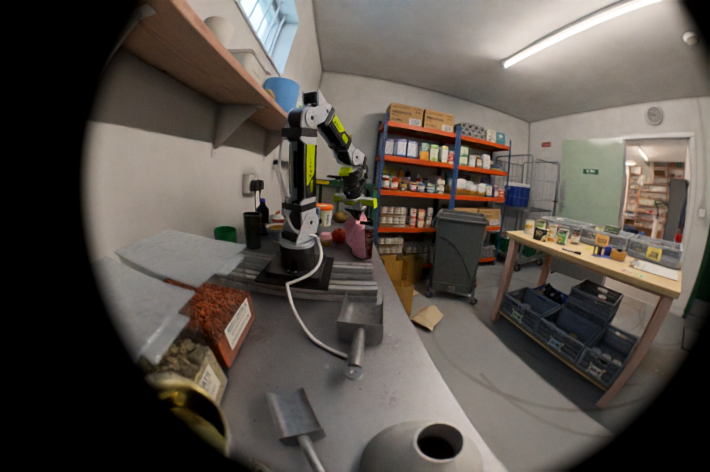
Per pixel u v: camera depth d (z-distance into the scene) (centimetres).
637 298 128.8
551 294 140.5
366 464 7.6
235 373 15.3
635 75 106.6
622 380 35.0
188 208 37.5
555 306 120.5
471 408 65.7
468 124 258.6
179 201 33.4
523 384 76.7
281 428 9.9
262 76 50.5
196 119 37.5
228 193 62.3
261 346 23.2
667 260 52.1
